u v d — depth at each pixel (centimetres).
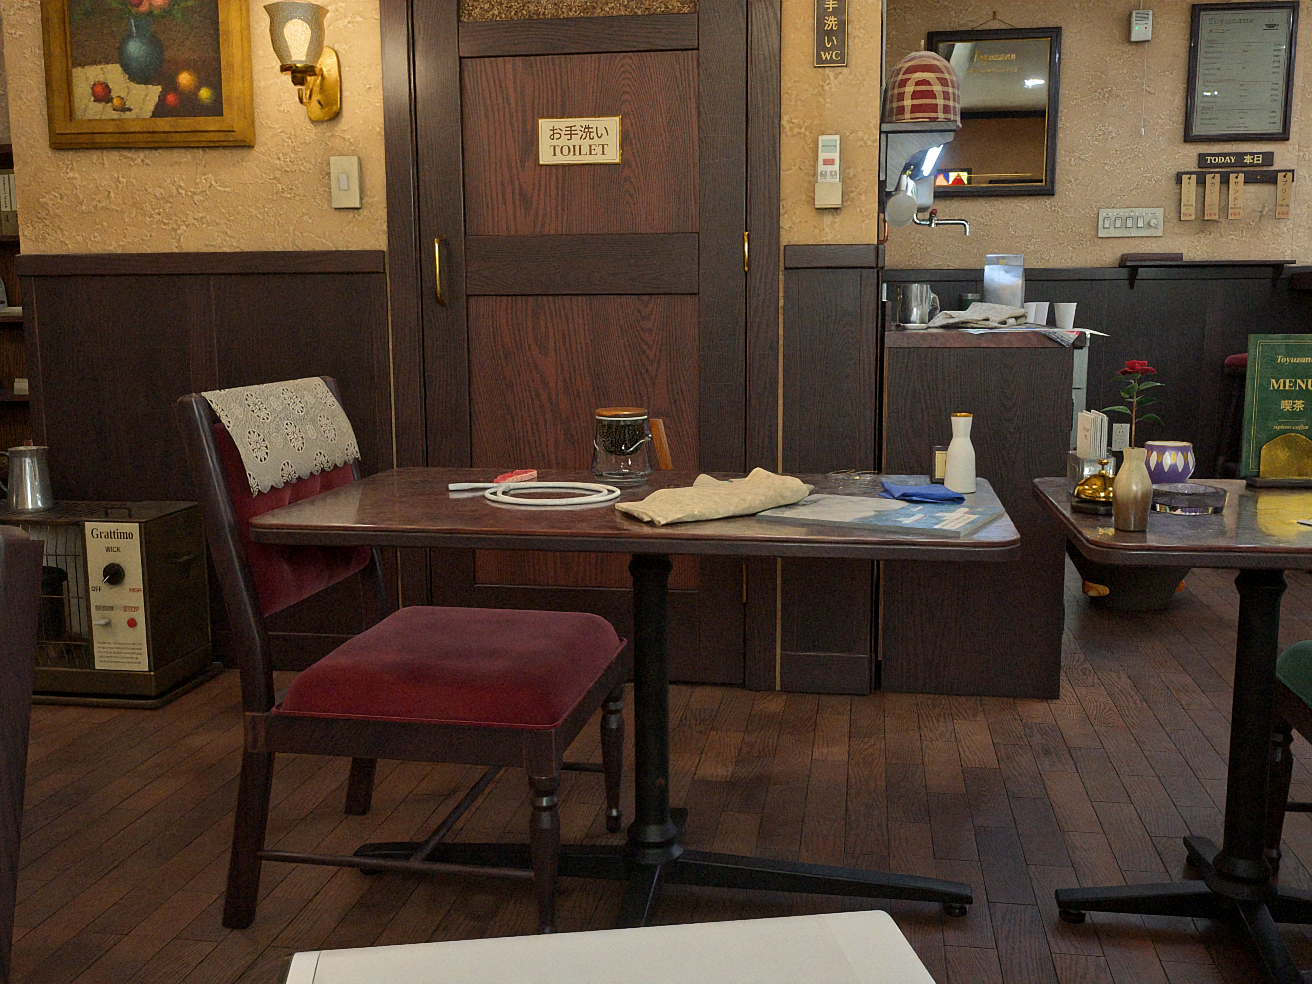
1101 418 192.7
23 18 319.4
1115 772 258.9
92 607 303.2
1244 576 185.8
